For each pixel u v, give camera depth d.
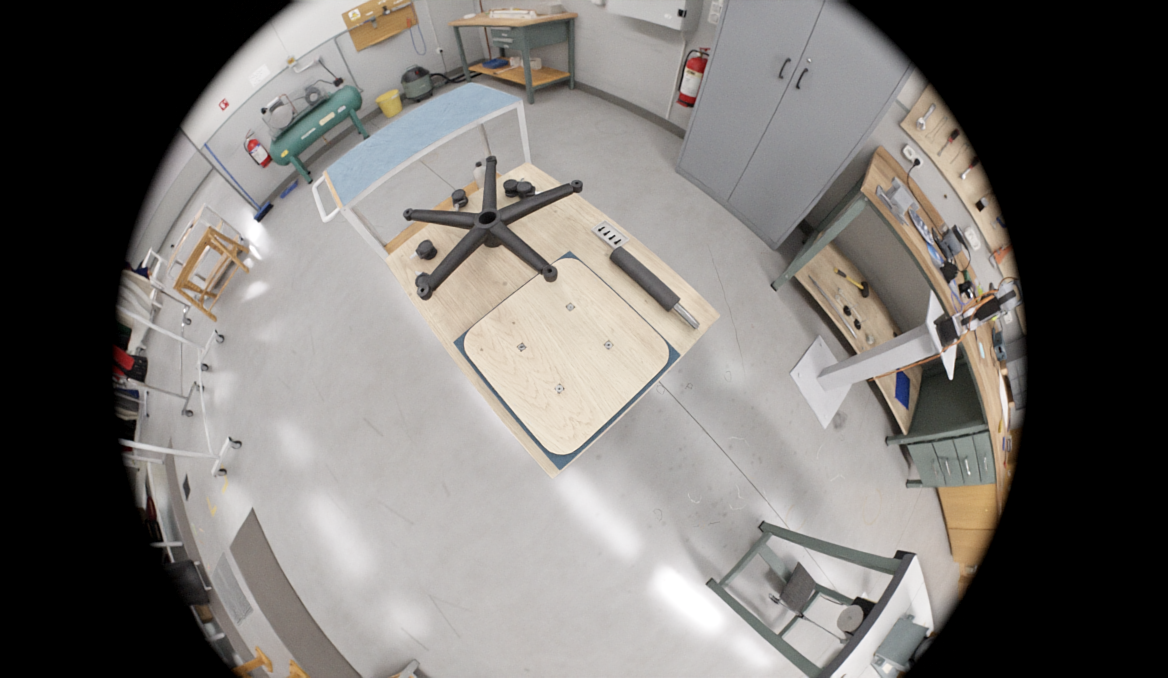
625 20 1.159
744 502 1.170
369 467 1.232
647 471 1.229
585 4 1.159
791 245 1.566
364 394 1.333
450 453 1.258
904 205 0.485
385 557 1.107
